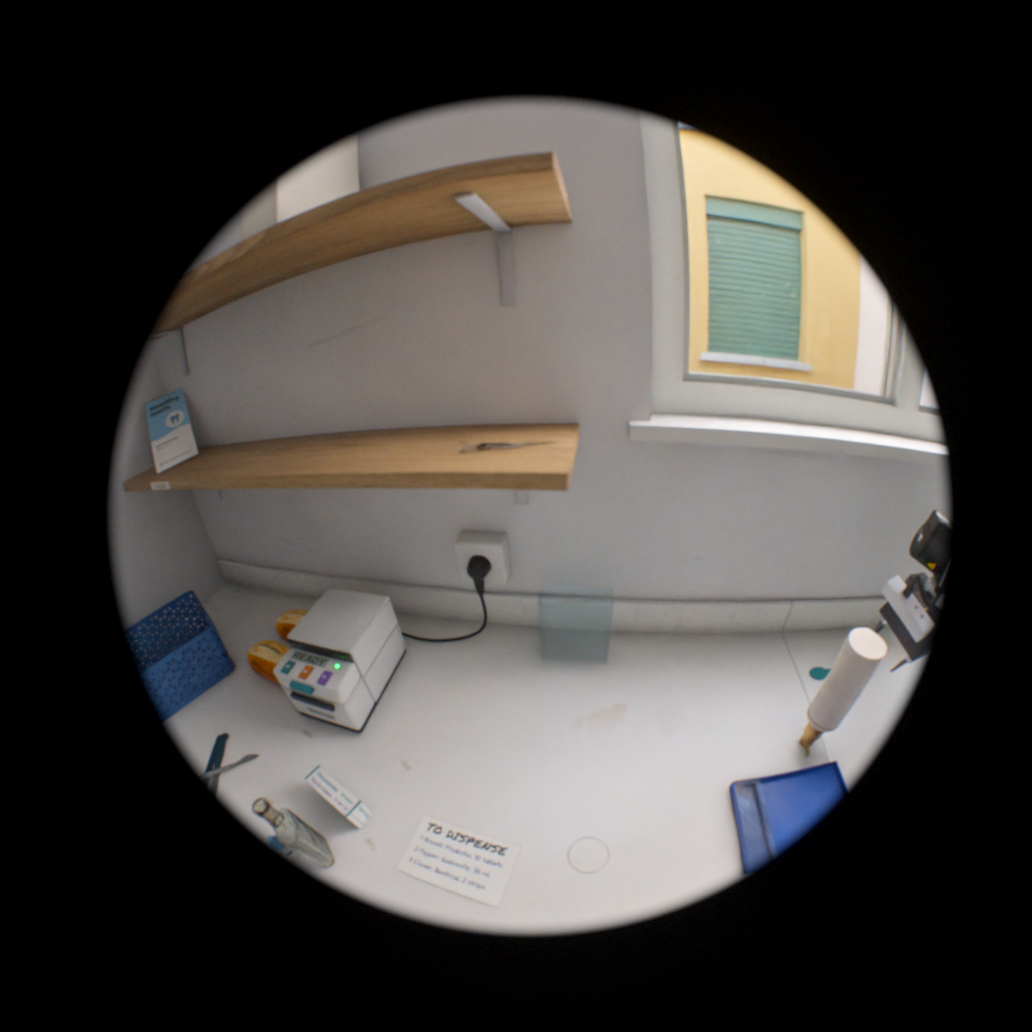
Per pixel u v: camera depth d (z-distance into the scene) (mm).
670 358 531
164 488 501
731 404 544
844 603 585
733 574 616
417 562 718
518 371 528
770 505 549
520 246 445
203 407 644
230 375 599
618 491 586
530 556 667
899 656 511
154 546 650
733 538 587
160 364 611
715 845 329
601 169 376
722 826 350
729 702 523
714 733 478
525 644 682
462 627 728
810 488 523
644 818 381
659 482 568
